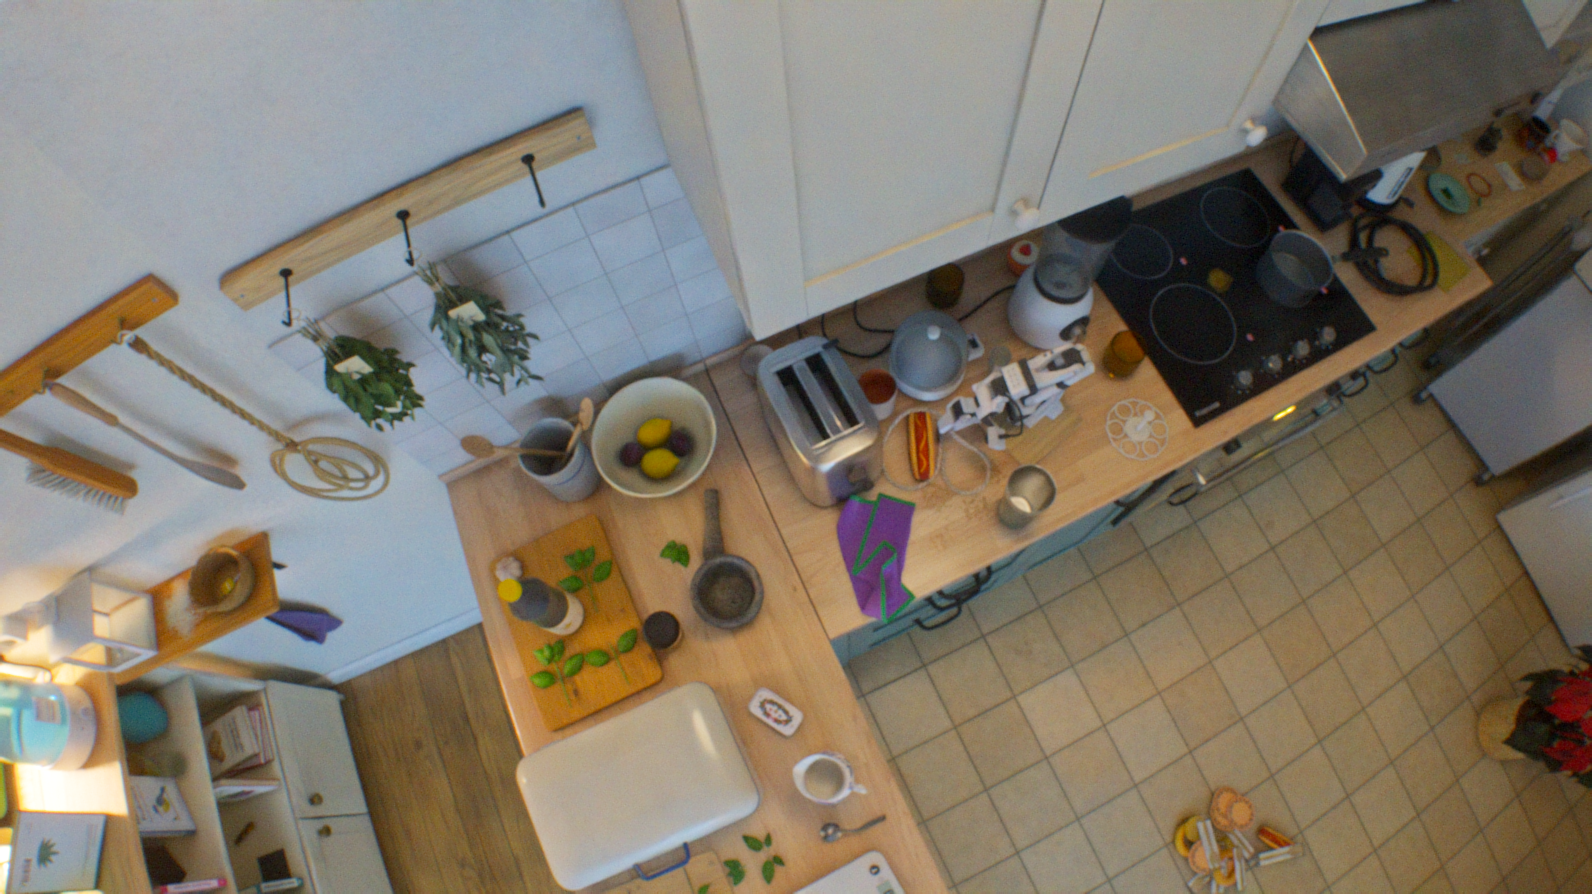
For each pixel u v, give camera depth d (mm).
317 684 2114
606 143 964
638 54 860
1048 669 2173
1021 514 1299
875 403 1522
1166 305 1589
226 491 1173
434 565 1813
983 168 830
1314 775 2008
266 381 1015
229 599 1212
